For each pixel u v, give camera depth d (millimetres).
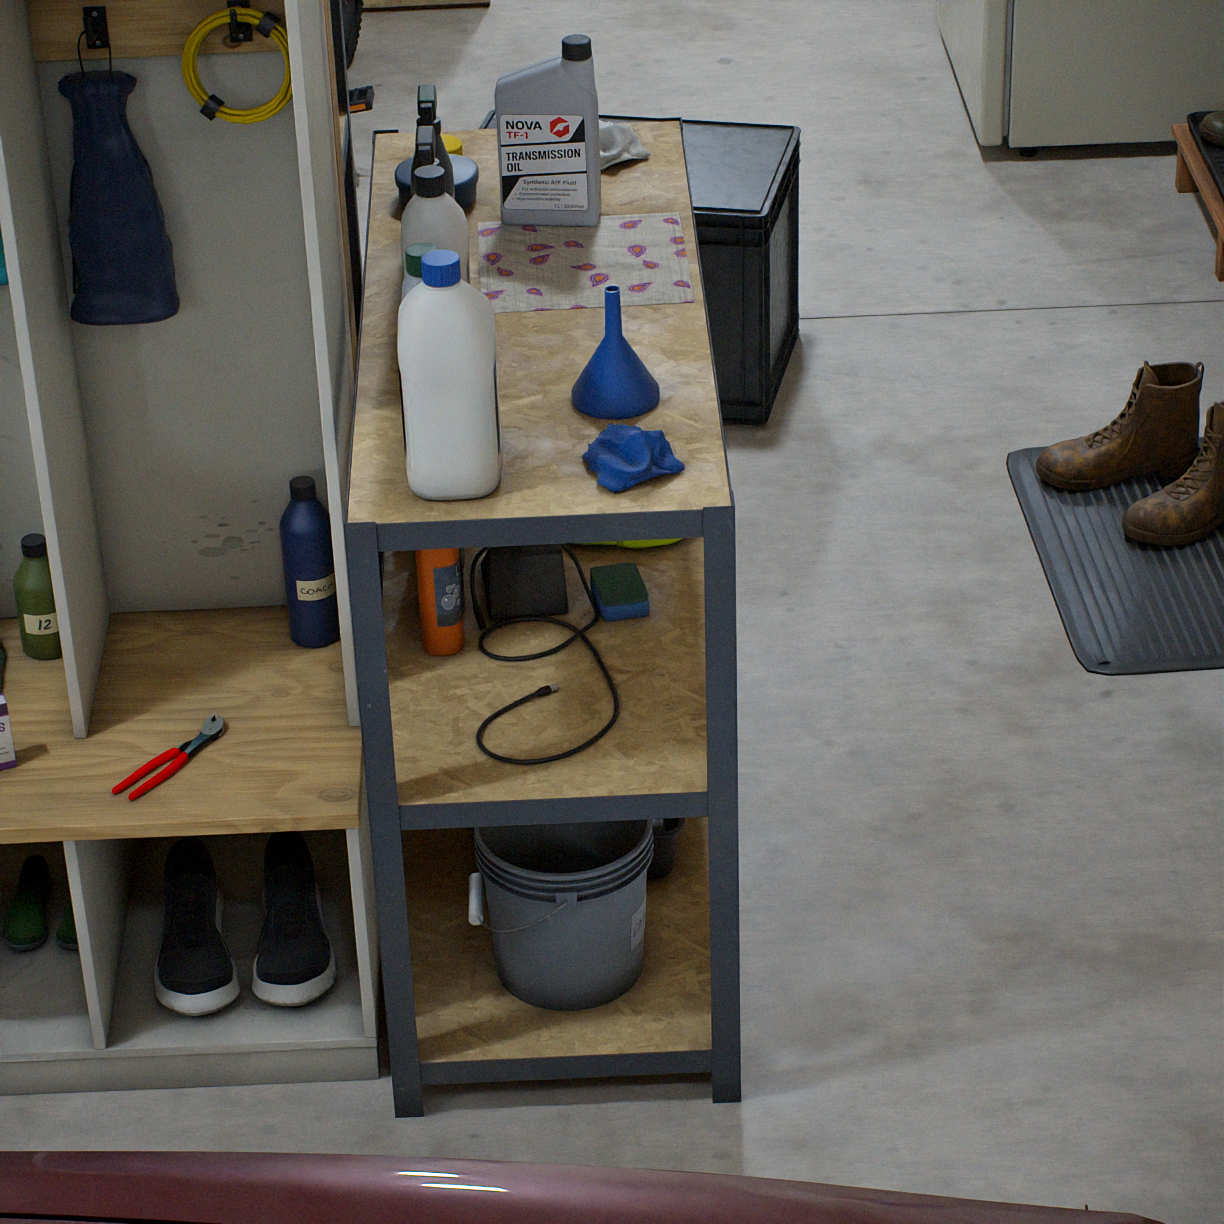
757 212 5458
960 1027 4225
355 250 4759
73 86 3850
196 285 4083
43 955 4300
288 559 4185
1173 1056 4158
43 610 4203
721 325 5592
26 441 4196
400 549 3652
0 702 3977
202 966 4174
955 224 6386
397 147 4559
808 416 5709
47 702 4157
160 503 4252
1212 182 6210
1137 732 4809
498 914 4106
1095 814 4631
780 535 5350
